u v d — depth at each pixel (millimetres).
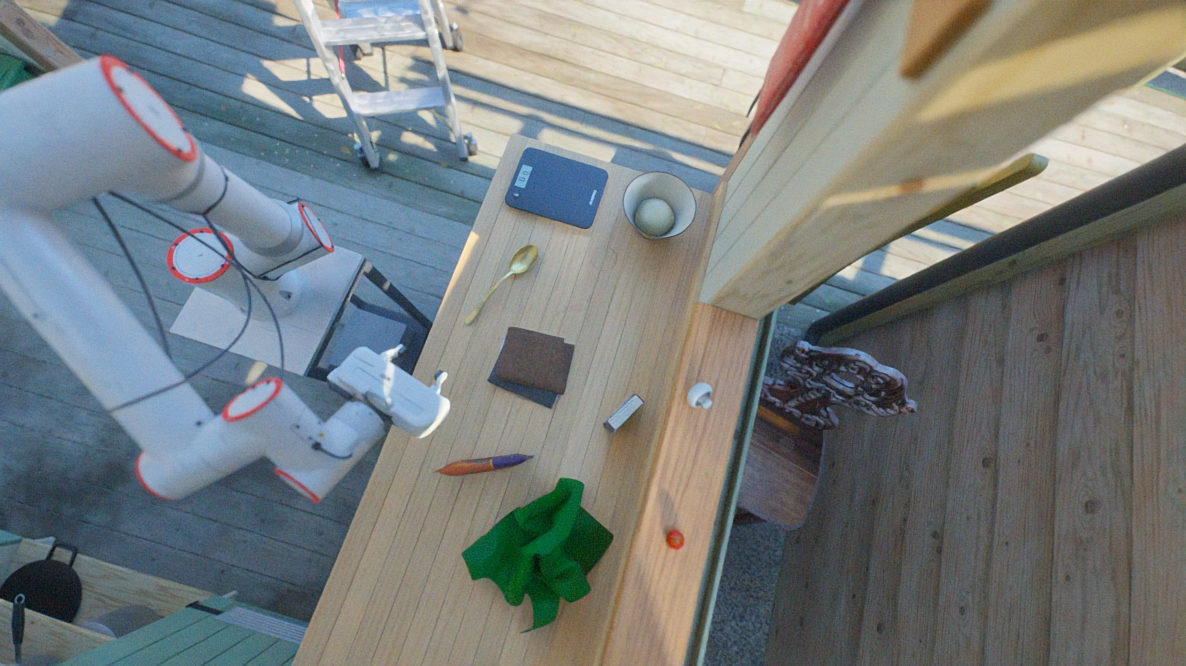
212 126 2081
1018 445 1022
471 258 1053
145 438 575
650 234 1068
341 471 692
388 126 2135
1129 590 778
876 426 1491
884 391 1135
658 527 751
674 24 2368
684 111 2249
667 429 789
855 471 1530
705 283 980
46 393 1779
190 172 606
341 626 867
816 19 537
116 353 557
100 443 1748
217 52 2171
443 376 832
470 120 2168
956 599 1054
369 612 875
